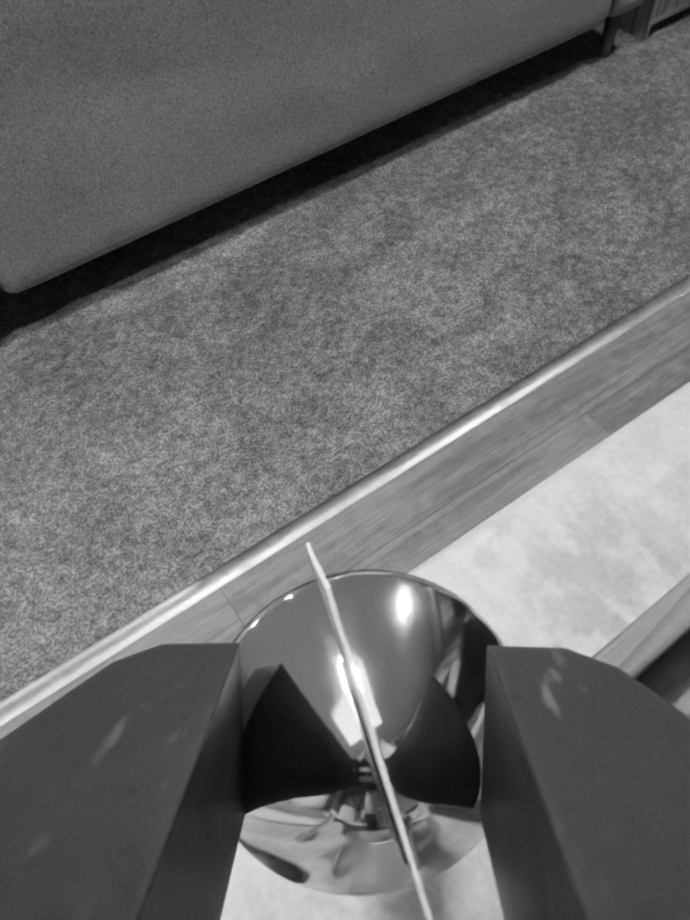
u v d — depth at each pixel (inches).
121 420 56.72
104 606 48.30
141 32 48.18
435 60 64.40
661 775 2.61
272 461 53.92
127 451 55.08
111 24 46.72
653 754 2.73
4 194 50.50
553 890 2.34
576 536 10.29
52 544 51.04
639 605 9.74
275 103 57.89
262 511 51.65
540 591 9.89
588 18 72.22
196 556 49.97
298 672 3.70
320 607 3.88
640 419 11.60
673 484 10.68
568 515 10.49
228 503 52.15
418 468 52.96
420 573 10.26
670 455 10.95
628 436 11.28
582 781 2.57
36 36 44.68
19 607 48.57
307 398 56.98
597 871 2.16
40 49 45.34
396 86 63.90
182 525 51.35
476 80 69.61
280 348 59.97
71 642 47.06
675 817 2.40
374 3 57.02
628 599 9.80
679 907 2.04
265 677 3.76
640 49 81.68
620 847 2.26
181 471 53.84
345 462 53.56
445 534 49.94
